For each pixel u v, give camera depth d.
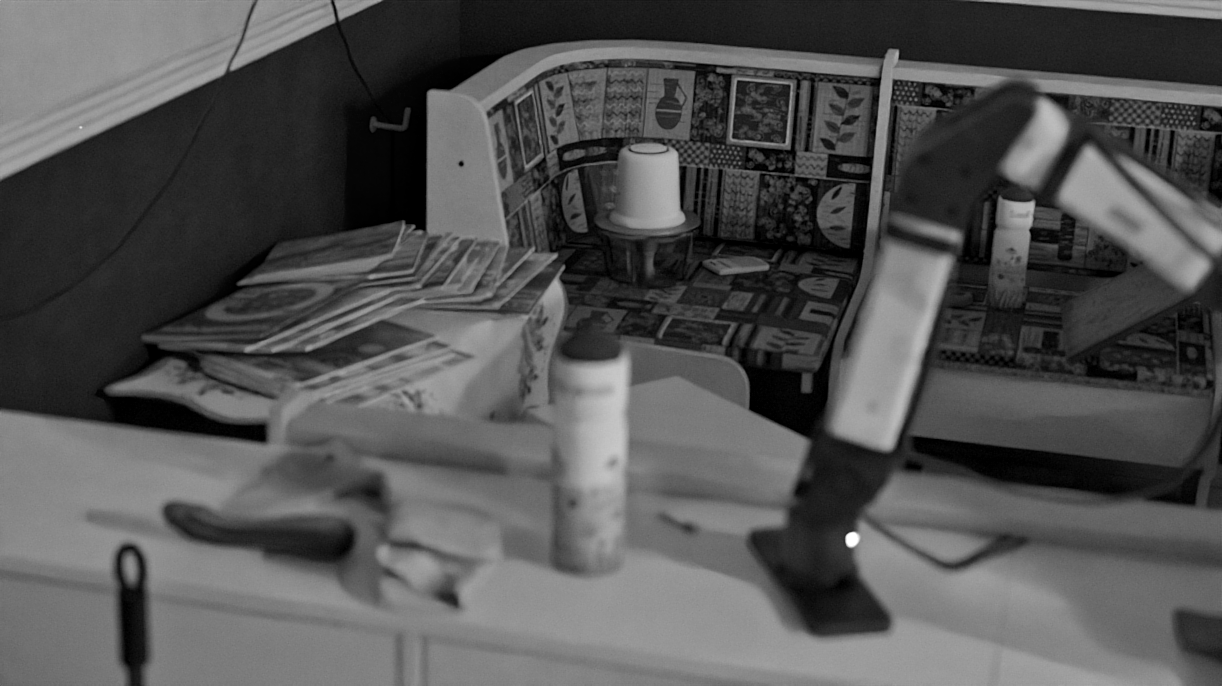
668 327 3.499
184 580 1.753
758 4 4.017
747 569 1.812
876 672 1.640
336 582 1.760
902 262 1.655
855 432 1.702
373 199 3.789
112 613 1.781
